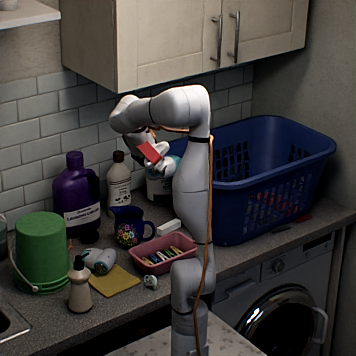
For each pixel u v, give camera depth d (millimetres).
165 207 2920
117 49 2337
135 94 2861
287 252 2855
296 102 3052
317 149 2878
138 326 2475
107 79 2423
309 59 2938
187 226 1914
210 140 1865
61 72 2632
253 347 2177
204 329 2003
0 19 2191
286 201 2752
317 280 3051
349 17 2736
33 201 2755
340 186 2985
